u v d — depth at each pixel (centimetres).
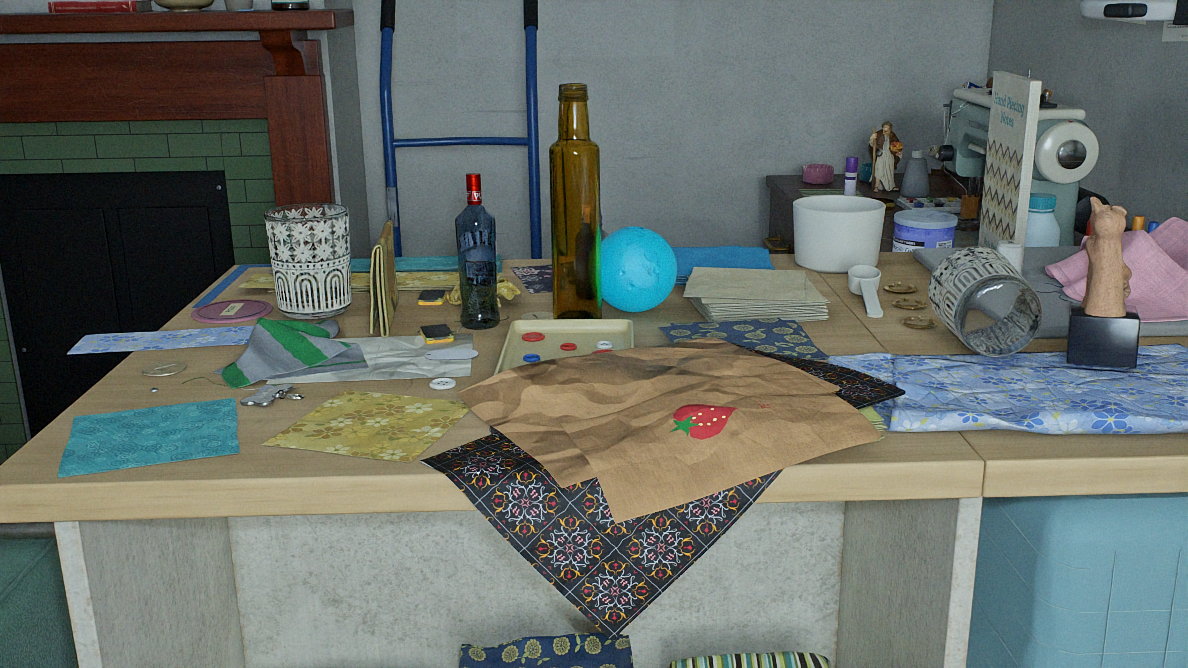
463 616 120.8
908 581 96.4
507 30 262.8
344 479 78.9
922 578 92.5
